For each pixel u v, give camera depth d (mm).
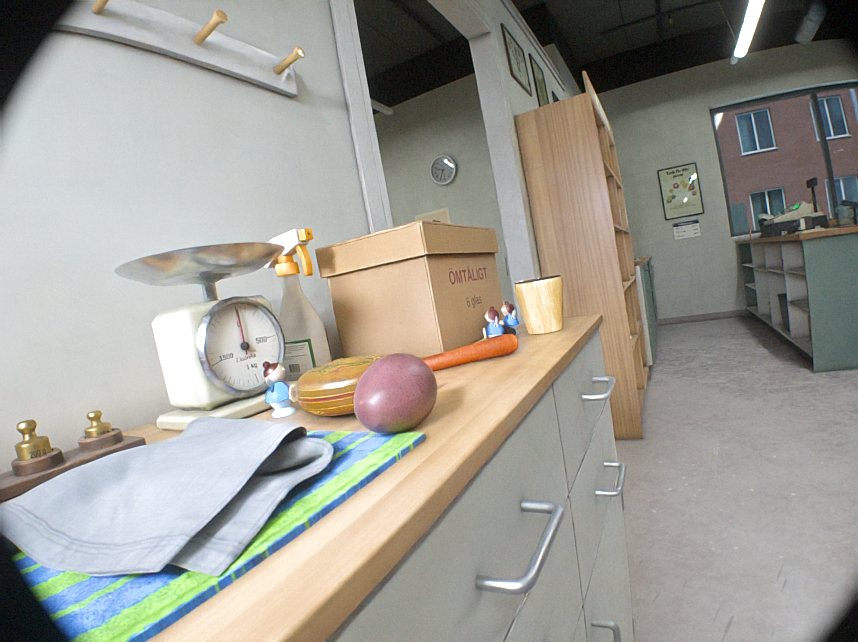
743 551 1204
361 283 677
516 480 347
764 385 2555
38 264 430
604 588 621
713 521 1390
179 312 430
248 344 478
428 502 216
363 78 1027
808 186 3037
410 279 635
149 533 186
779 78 4290
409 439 292
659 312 5334
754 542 1229
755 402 2326
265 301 516
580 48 4791
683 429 2194
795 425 1930
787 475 1539
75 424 449
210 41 642
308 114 860
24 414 401
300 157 828
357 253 663
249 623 137
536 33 3865
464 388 424
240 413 445
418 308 637
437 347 633
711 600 1051
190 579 161
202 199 632
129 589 155
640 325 2962
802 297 2975
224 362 453
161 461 263
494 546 296
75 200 471
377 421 289
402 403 294
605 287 2152
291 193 798
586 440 600
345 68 966
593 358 722
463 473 252
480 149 4308
